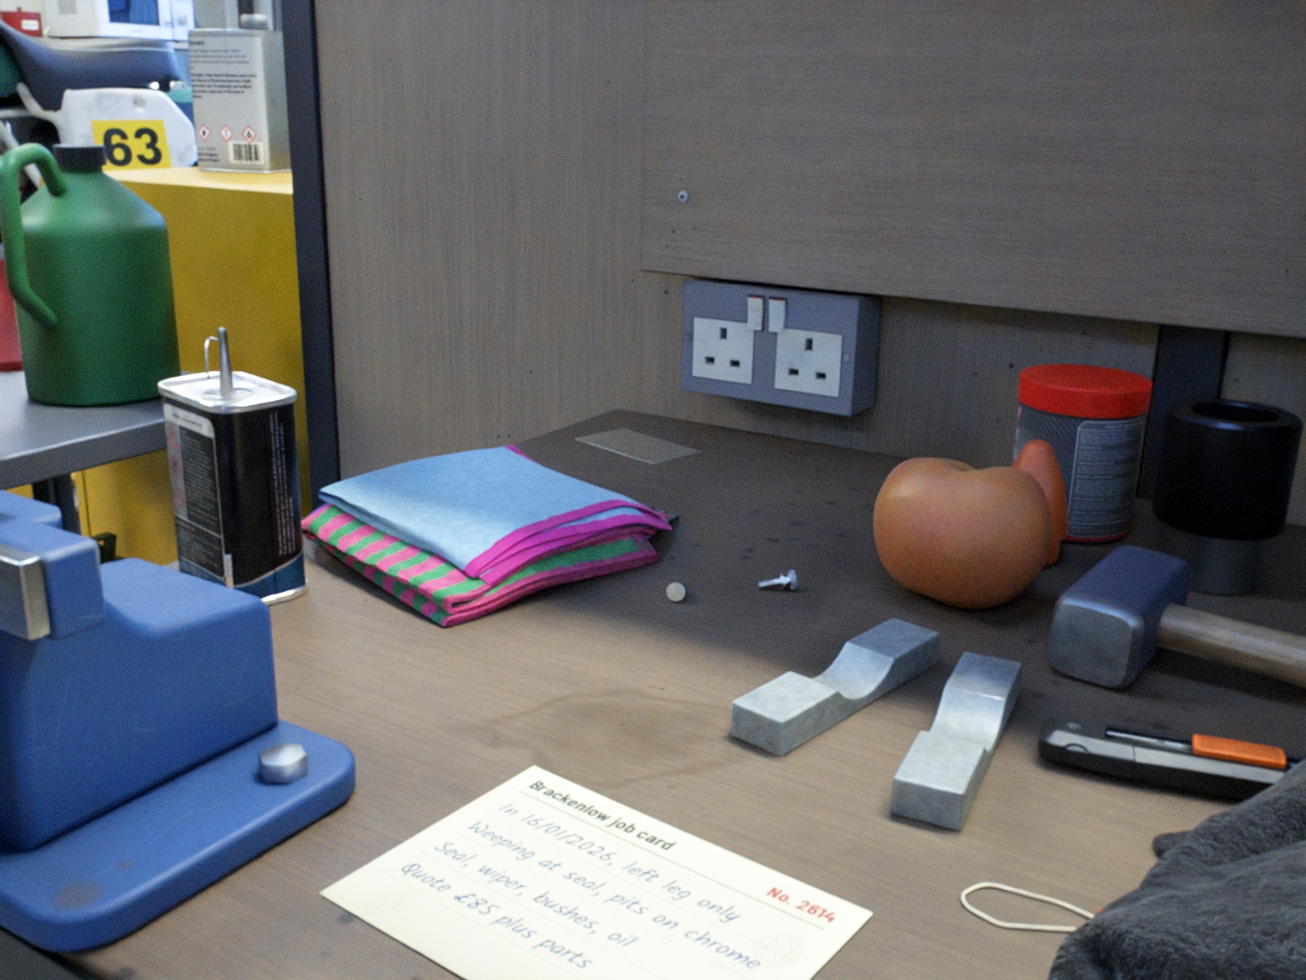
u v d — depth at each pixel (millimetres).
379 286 1215
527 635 618
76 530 1607
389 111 1155
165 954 386
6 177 1138
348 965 383
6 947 401
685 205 968
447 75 1110
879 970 385
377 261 1209
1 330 1404
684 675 578
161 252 1261
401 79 1139
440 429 1217
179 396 630
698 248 971
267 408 622
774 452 944
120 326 1232
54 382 1235
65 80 2994
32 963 394
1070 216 817
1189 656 607
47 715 406
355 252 1221
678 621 637
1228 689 574
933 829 460
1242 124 751
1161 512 693
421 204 1162
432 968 382
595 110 1036
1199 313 789
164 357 1280
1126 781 494
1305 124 733
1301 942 338
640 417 1039
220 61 1583
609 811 466
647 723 533
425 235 1168
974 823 464
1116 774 492
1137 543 762
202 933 396
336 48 1172
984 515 620
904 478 649
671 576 697
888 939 399
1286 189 747
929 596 653
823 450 951
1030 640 622
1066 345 876
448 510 696
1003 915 412
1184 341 830
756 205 936
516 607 651
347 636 613
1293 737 531
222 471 619
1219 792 480
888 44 854
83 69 3033
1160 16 761
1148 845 452
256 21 1570
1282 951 338
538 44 1051
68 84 3003
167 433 652
